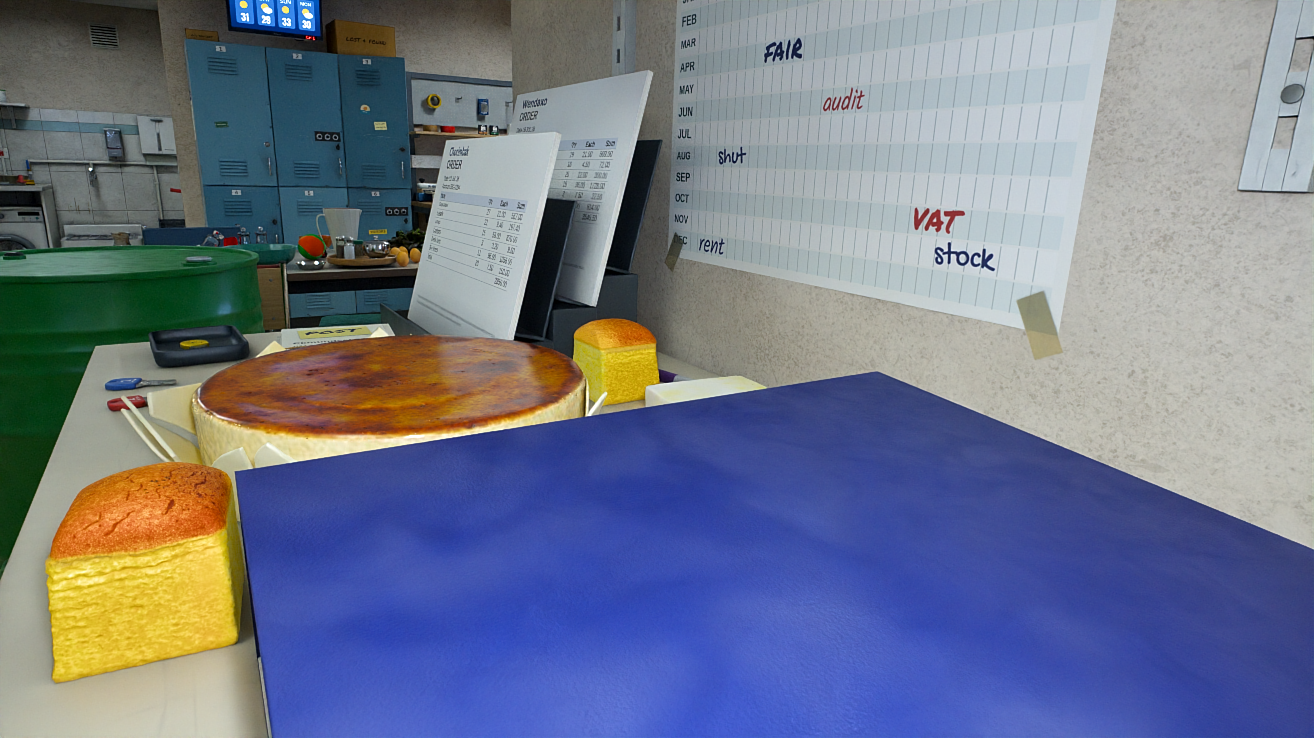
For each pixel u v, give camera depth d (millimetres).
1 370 1404
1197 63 363
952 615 208
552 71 959
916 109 500
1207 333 372
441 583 206
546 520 241
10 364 1402
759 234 650
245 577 332
